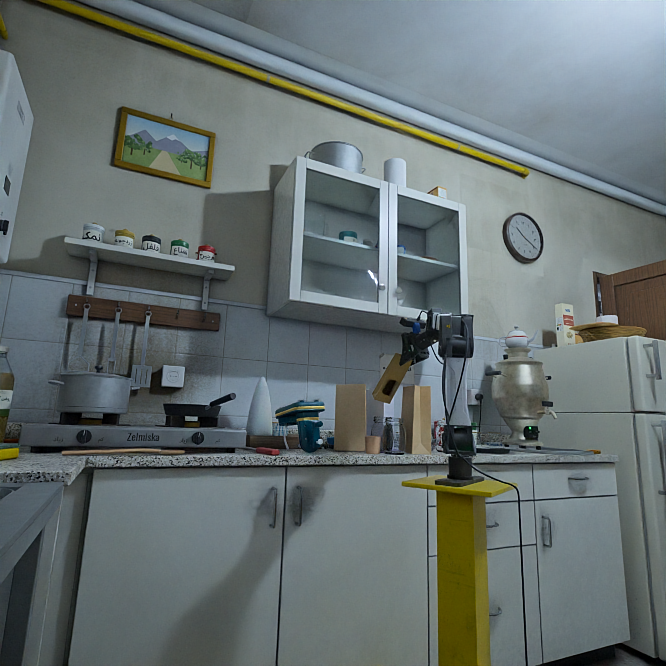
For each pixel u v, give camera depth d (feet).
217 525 4.198
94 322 5.631
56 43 5.992
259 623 4.213
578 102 8.050
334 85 7.601
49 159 5.721
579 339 8.770
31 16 5.913
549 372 8.213
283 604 4.334
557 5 6.218
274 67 7.204
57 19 6.048
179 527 4.057
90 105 6.047
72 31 6.107
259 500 4.400
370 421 6.064
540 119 8.527
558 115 8.401
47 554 3.480
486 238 8.854
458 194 8.726
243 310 6.486
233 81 7.033
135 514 3.926
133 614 3.797
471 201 8.847
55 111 5.846
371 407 6.087
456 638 3.541
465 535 3.638
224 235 6.551
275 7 6.393
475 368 8.178
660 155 9.511
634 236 11.076
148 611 3.847
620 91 7.755
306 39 6.913
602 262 10.342
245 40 6.969
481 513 3.789
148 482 4.011
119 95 6.235
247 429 5.740
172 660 3.863
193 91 6.717
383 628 4.729
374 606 4.727
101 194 5.919
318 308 6.070
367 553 4.792
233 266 6.013
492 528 5.553
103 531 3.803
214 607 4.071
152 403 5.762
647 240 11.294
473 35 6.742
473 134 8.857
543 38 6.753
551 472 6.137
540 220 9.647
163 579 3.935
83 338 5.439
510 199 9.347
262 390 5.852
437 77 7.581
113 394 4.496
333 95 7.825
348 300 6.046
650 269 9.192
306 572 4.480
